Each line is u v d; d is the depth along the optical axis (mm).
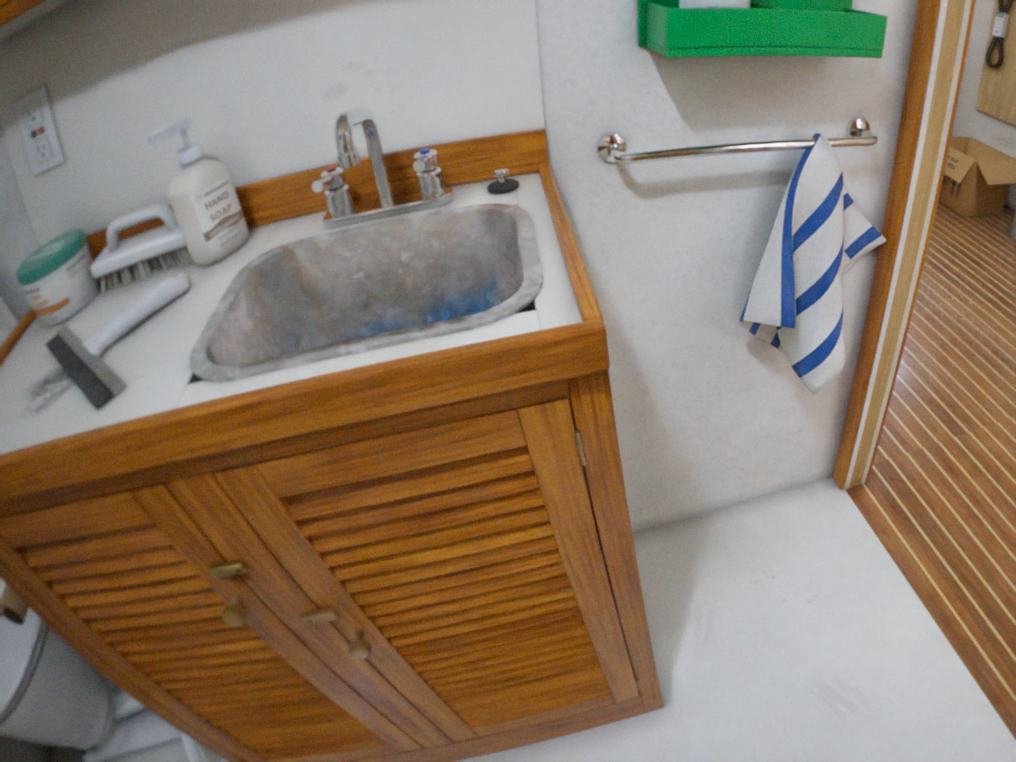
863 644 1122
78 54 377
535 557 615
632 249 904
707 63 772
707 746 941
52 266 404
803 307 984
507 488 536
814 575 1254
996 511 1412
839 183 877
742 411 1217
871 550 1312
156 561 402
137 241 509
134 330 435
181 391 373
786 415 1278
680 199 885
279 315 578
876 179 1002
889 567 1276
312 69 561
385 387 402
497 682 747
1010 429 1659
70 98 399
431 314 691
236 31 488
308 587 501
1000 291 2318
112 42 400
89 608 388
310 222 634
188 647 483
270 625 508
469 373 427
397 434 449
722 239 957
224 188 532
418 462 473
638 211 870
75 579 365
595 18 678
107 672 434
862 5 798
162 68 459
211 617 477
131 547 381
